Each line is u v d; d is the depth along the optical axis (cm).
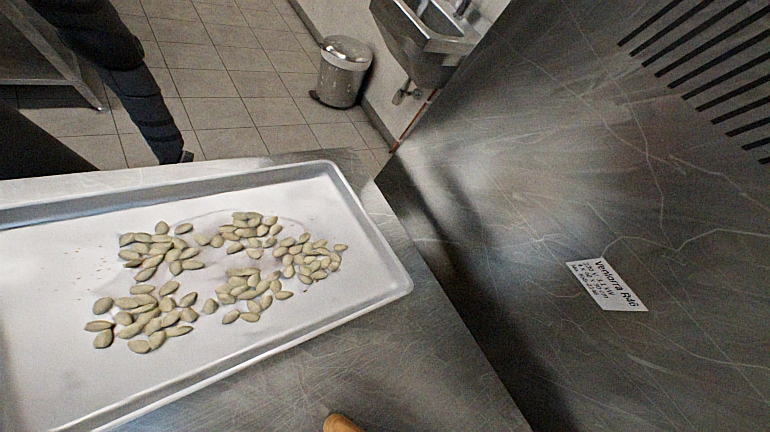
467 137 28.4
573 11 17.5
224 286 27.6
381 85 154.9
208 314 26.5
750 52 12.6
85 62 132.0
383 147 170.0
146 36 152.5
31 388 20.6
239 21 185.6
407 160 39.0
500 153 25.8
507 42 21.6
